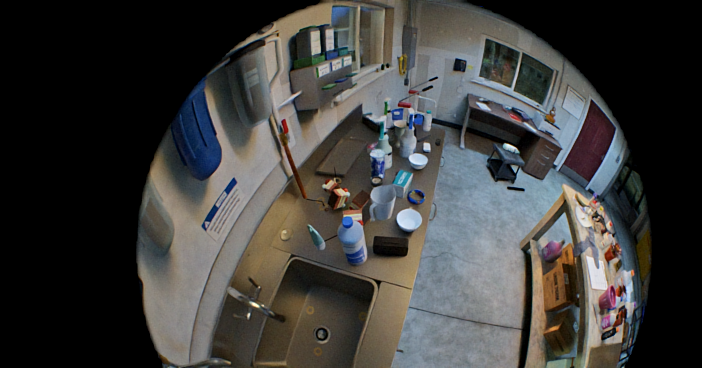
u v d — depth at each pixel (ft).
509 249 6.200
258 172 1.983
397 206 3.039
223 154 1.321
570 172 8.584
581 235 3.018
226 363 0.994
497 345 4.766
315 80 1.758
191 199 1.084
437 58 6.223
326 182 2.892
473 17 2.935
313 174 3.315
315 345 2.846
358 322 3.066
